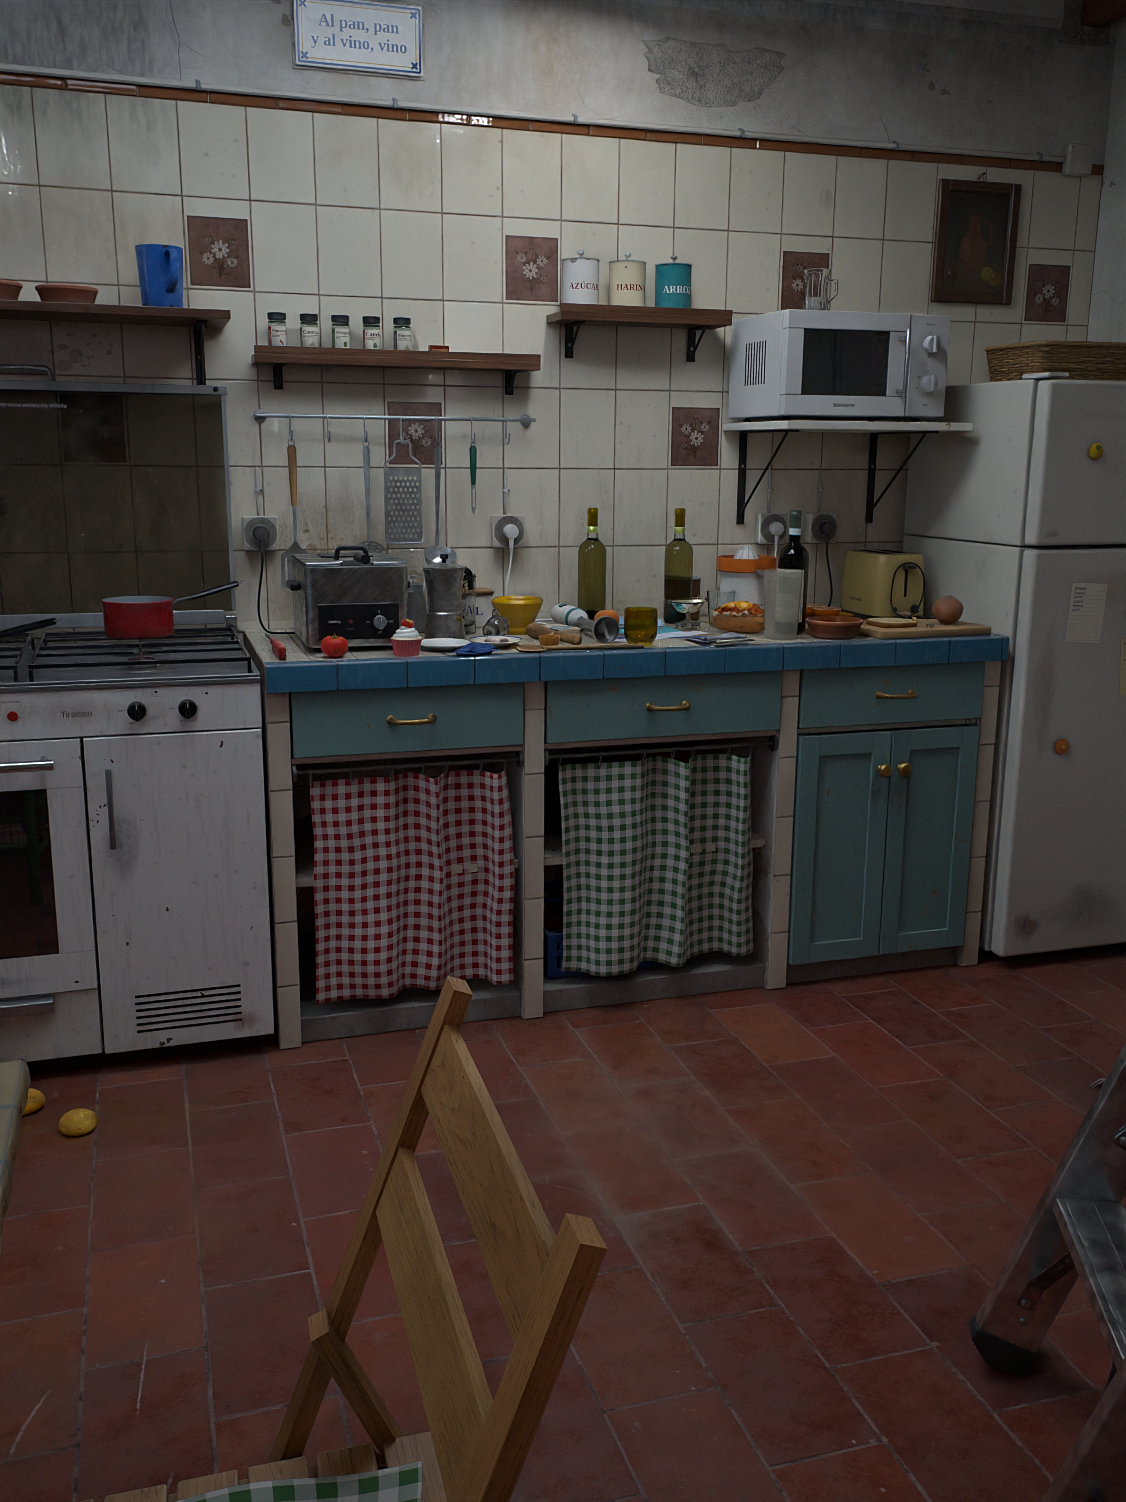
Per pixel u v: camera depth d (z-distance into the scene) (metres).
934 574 3.698
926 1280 2.211
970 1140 2.661
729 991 3.381
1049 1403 1.932
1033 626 3.326
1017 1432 1.874
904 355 3.361
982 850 3.495
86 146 3.045
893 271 3.698
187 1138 2.643
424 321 3.347
